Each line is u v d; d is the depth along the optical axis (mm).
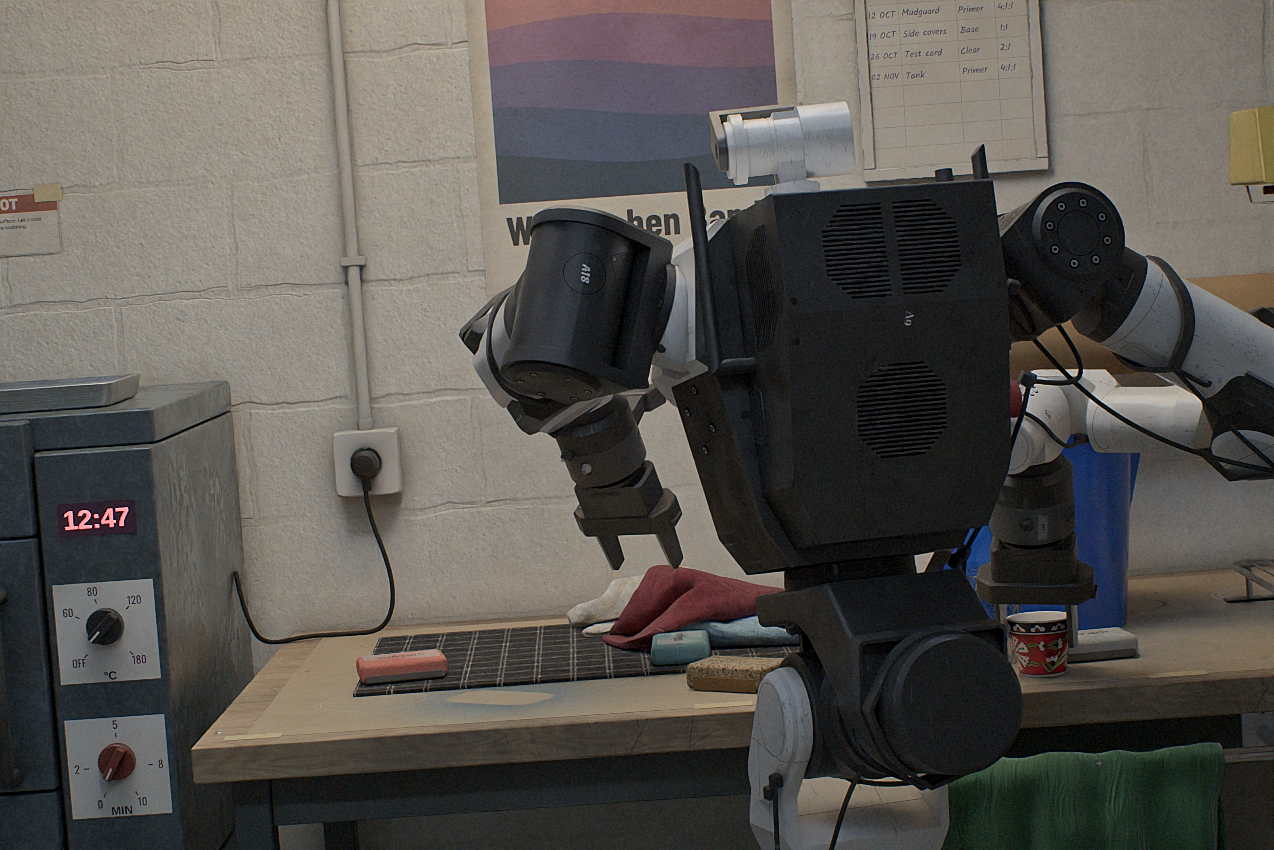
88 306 3352
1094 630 2801
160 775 2812
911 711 2037
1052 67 3320
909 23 3307
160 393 3103
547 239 2192
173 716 2810
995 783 2557
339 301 3350
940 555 2907
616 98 3325
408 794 2685
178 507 2918
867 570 2199
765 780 2249
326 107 3330
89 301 3352
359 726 2677
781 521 2159
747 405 2171
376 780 2684
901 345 2102
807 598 2179
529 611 3380
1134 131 3326
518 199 3337
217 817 3027
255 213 3341
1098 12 3314
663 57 3321
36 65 3328
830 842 2254
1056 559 2614
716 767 2681
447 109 3329
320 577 3379
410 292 3348
